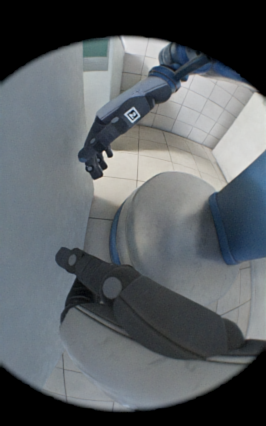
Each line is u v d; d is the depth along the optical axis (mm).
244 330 390
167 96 115
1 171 68
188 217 334
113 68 268
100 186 669
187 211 342
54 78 68
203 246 305
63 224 256
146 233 298
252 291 511
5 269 83
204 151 1091
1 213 79
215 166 998
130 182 707
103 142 152
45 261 178
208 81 406
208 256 295
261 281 460
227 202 285
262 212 165
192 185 392
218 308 473
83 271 77
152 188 354
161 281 257
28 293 118
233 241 262
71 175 259
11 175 84
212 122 819
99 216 600
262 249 166
